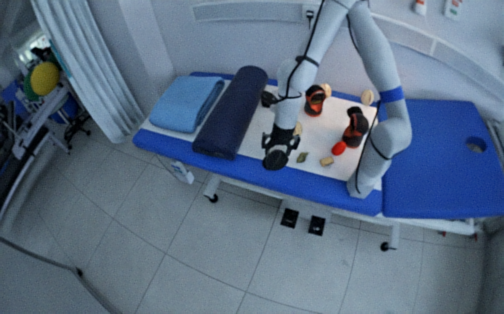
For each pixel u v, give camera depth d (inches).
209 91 38.63
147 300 39.69
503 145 14.02
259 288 40.00
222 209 54.12
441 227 20.32
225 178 53.46
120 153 73.34
